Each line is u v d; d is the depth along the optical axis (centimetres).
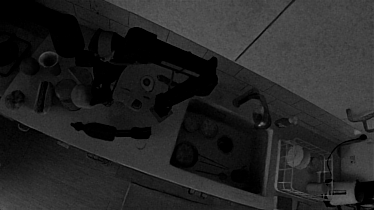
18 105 70.4
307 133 122.1
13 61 80.3
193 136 115.7
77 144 75.7
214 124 122.2
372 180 96.0
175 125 93.2
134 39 43.8
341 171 120.1
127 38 44.6
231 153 120.6
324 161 110.5
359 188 91.8
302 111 108.8
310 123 117.6
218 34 38.9
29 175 129.8
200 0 33.2
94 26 94.4
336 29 29.5
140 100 91.9
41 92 73.4
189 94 66.7
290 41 35.0
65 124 76.8
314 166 106.4
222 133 123.3
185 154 108.9
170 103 75.4
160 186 160.8
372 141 102.4
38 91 73.5
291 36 33.9
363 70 34.4
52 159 140.0
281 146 110.0
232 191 90.7
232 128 126.2
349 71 36.0
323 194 101.5
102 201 141.9
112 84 90.1
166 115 91.8
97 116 82.5
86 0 80.5
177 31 41.3
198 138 116.3
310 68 39.1
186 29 40.1
